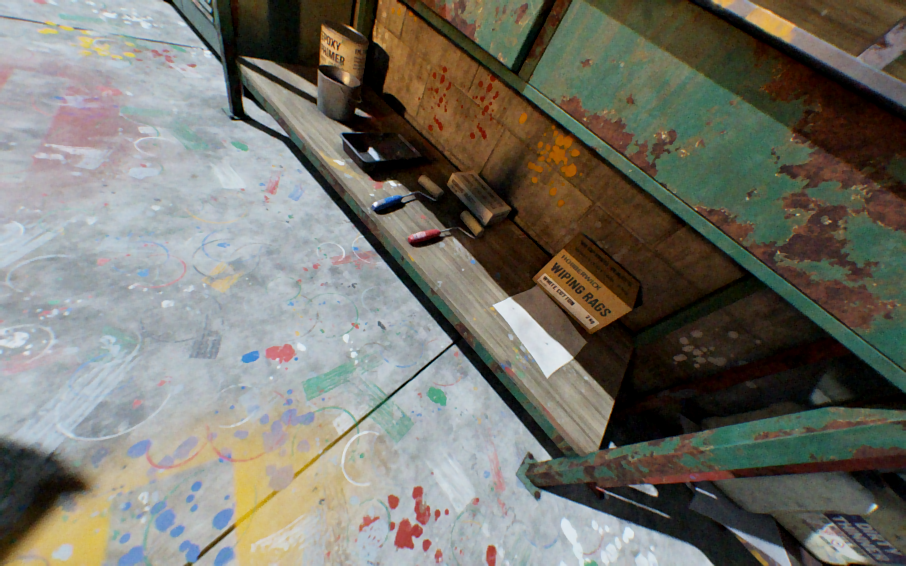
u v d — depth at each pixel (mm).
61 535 422
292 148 1194
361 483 607
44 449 463
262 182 1010
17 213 646
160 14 1403
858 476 513
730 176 305
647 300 964
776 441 363
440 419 759
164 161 895
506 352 706
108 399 529
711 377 800
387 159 932
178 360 607
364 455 640
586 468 600
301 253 897
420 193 955
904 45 420
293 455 589
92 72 996
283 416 621
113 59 1073
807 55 237
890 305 268
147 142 909
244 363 653
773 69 262
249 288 762
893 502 556
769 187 290
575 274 838
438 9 429
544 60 378
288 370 681
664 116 322
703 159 314
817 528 637
